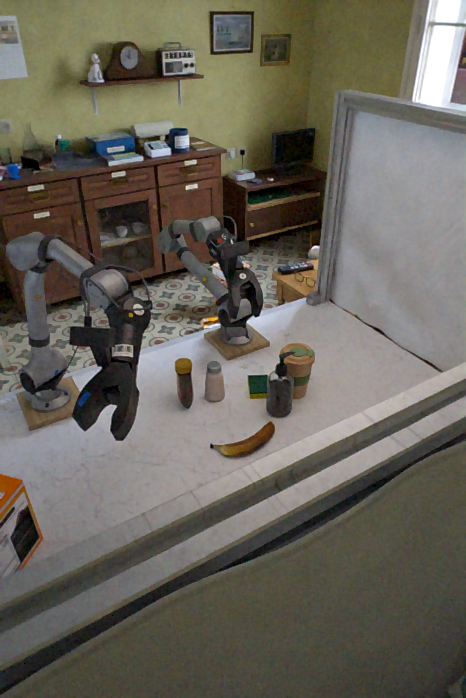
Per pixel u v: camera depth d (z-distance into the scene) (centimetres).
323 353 157.1
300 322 172.2
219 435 127.5
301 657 31.8
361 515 26.4
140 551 24.3
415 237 142.8
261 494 27.3
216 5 325.0
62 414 131.5
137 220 358.0
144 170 307.0
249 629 26.4
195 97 347.3
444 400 33.7
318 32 367.8
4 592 21.8
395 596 37.5
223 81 352.6
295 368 131.9
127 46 297.0
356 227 162.6
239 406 136.6
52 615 20.9
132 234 336.4
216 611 24.1
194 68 322.9
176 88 337.2
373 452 28.6
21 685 18.8
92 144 306.6
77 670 20.5
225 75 351.2
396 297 156.4
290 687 33.5
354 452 29.8
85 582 23.1
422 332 151.8
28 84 289.9
